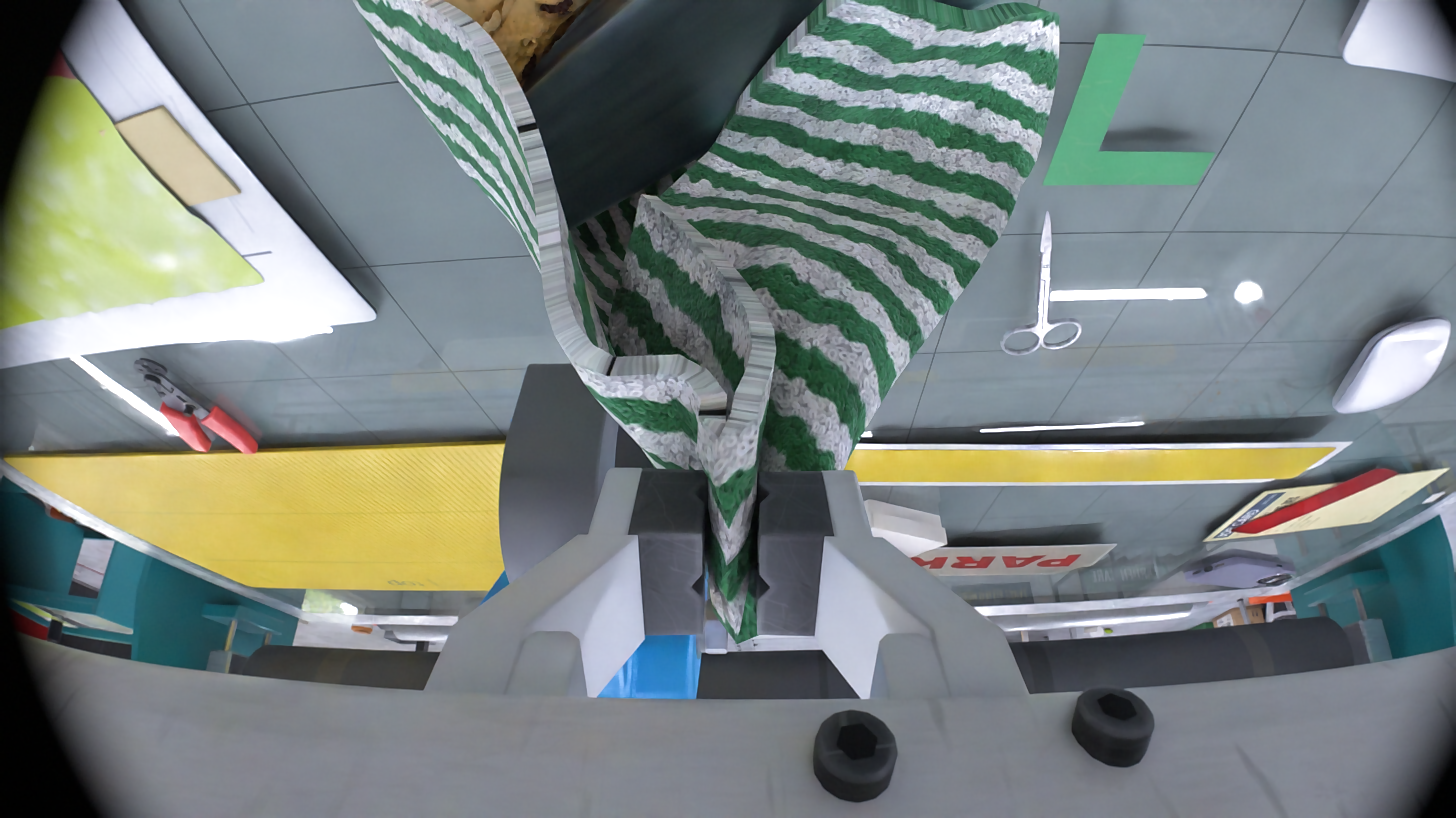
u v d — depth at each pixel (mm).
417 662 866
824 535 86
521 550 200
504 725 51
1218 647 814
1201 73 241
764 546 87
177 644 844
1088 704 50
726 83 154
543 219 108
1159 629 6208
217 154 248
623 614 86
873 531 576
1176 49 233
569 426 209
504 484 199
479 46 134
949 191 160
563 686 63
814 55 133
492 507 582
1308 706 52
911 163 164
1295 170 280
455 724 50
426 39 153
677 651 221
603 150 181
